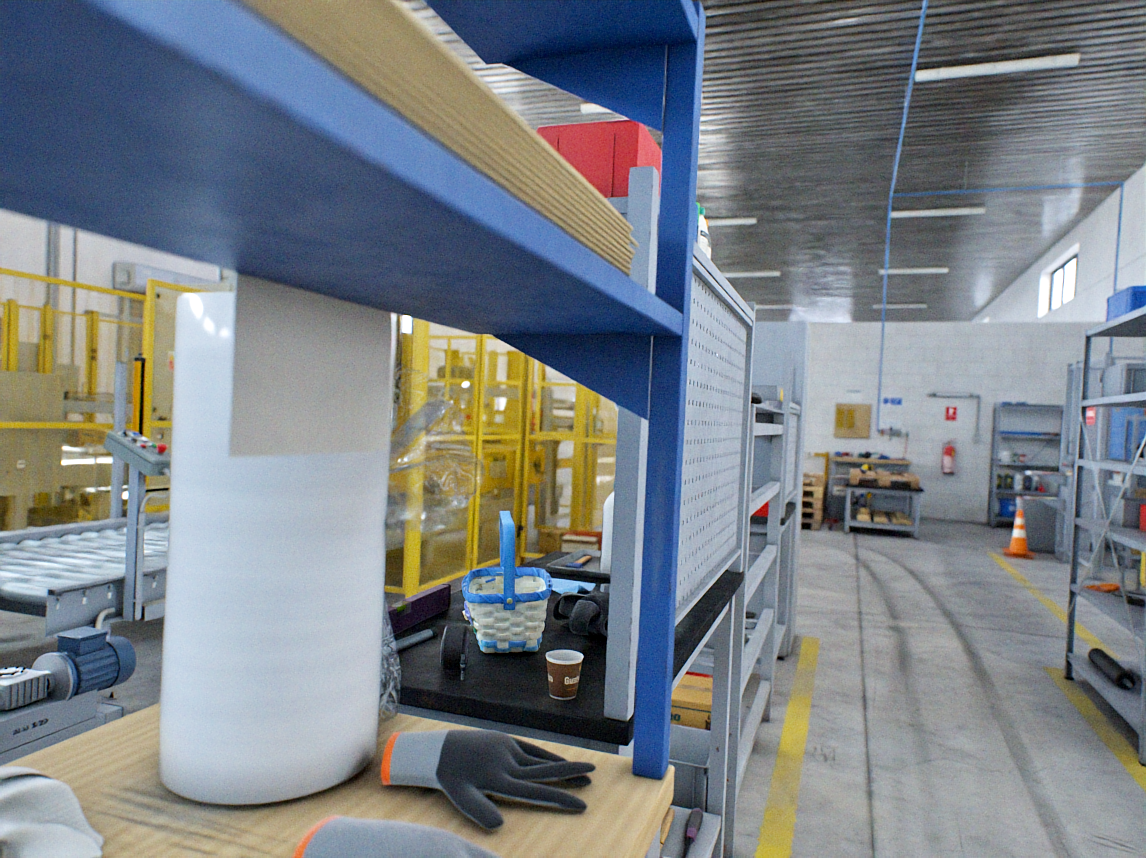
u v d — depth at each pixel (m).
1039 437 11.145
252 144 0.292
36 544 4.166
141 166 0.328
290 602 0.782
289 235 0.445
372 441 0.761
